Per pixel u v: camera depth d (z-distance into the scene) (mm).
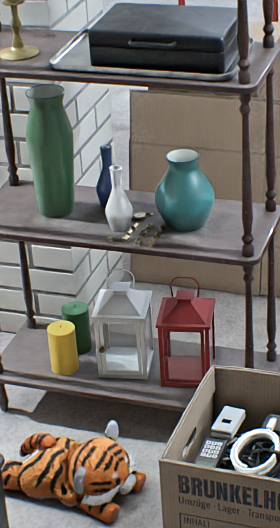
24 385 3011
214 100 3367
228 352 3068
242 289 3521
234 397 2611
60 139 2742
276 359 3026
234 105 3353
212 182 3447
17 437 3010
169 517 2393
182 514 2377
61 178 2792
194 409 2488
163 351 2911
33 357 3099
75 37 2698
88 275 3358
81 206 2889
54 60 2600
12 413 3098
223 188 3441
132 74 2507
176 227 2740
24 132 3074
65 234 2774
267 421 2562
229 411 2589
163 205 2711
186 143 3434
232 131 3379
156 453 2926
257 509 2302
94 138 3282
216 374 2595
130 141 3508
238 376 2580
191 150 2724
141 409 3082
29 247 3251
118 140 4509
